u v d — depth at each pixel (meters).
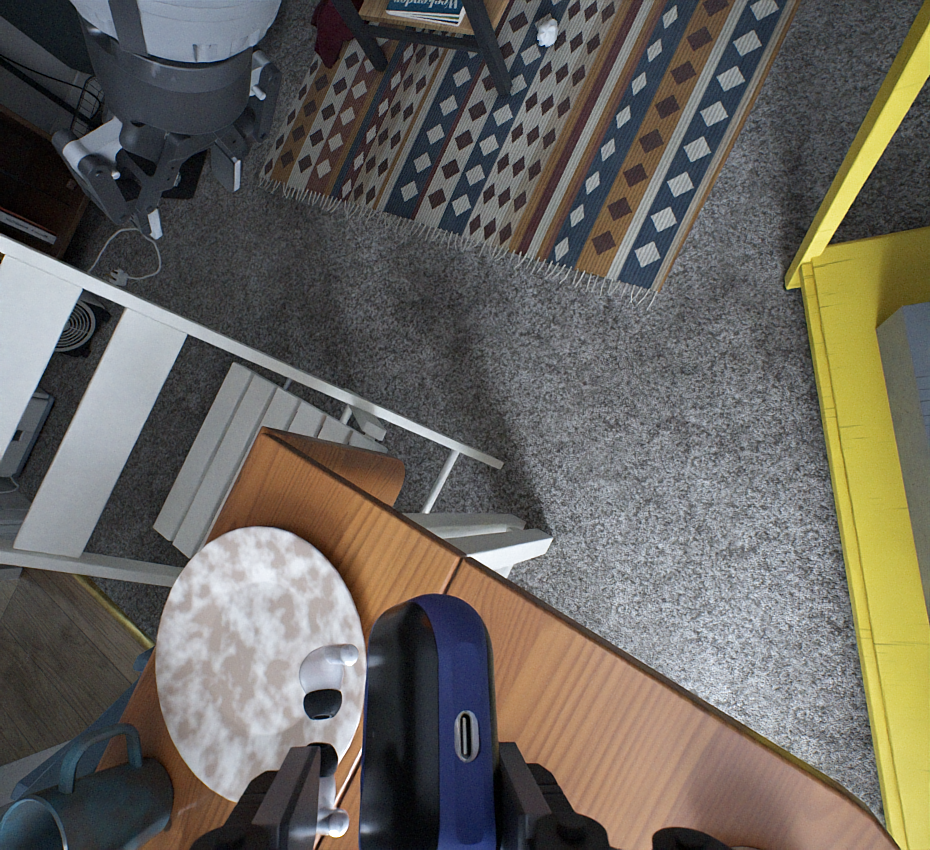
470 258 1.260
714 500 0.987
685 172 1.096
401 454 1.248
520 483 1.130
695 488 1.002
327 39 1.502
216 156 0.378
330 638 0.401
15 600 1.687
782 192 1.025
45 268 0.626
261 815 0.095
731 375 1.009
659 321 1.074
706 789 0.307
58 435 1.733
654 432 1.044
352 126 1.457
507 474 1.143
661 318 1.073
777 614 0.922
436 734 0.108
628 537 1.033
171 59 0.221
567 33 1.250
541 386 1.145
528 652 0.356
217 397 0.886
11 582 1.708
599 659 0.339
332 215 1.440
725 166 1.073
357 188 1.417
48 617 1.617
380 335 1.322
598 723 0.333
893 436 0.778
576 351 1.129
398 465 0.731
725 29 1.111
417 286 1.303
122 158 0.315
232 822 0.100
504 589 0.368
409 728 0.110
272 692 0.417
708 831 0.303
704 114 1.100
